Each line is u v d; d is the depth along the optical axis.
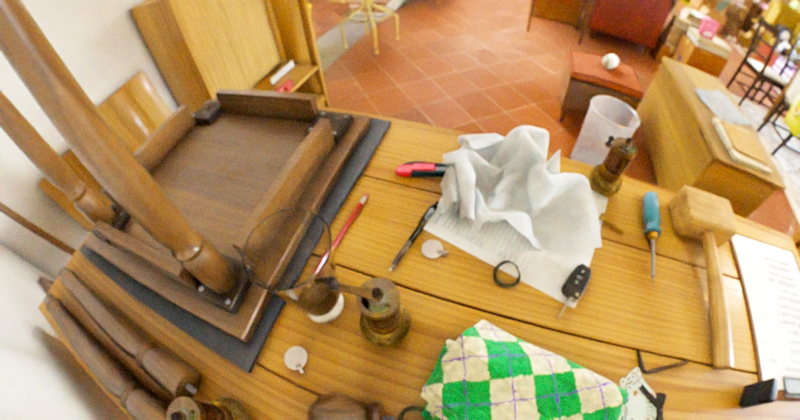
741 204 1.067
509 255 0.437
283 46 1.713
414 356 0.362
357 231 0.470
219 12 1.245
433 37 2.672
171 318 0.380
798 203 1.422
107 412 0.322
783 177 1.583
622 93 1.534
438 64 2.338
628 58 2.563
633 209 0.477
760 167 0.904
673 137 1.360
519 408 0.264
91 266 0.440
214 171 0.522
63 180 0.334
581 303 0.388
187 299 0.376
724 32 3.943
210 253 0.321
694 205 0.407
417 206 0.494
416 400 0.331
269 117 0.608
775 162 1.687
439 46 2.546
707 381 0.299
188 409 0.232
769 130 1.966
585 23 2.481
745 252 0.405
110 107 0.900
